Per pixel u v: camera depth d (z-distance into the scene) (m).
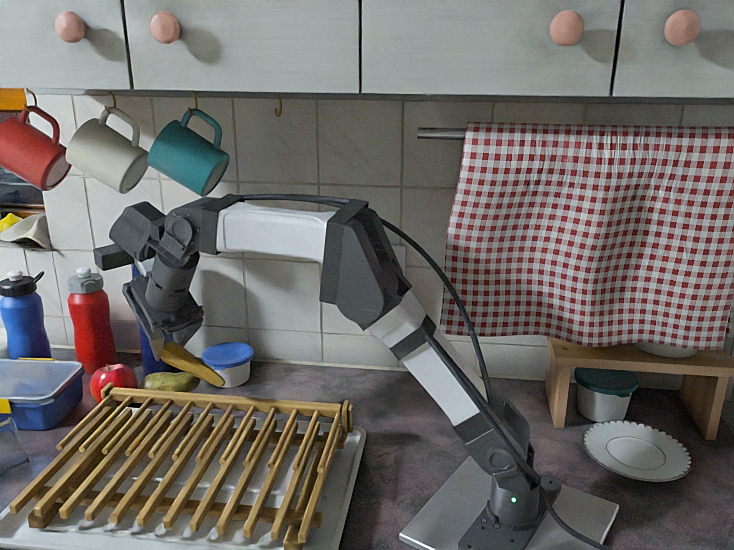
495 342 1.241
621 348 1.075
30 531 0.853
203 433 0.982
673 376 1.215
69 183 1.250
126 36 0.828
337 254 0.770
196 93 1.158
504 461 0.799
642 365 1.031
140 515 0.803
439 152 1.135
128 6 0.810
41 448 1.034
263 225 0.814
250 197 0.876
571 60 0.762
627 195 0.840
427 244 1.194
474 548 0.803
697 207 0.831
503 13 0.755
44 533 0.850
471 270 0.899
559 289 0.894
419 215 1.177
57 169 1.022
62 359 1.324
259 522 0.870
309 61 0.803
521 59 0.769
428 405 1.160
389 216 1.186
